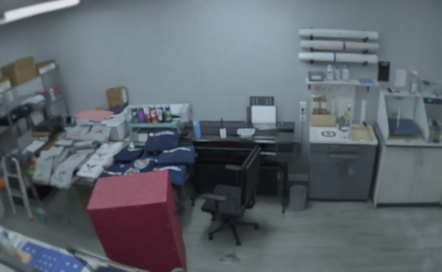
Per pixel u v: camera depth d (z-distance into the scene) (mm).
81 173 3228
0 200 3810
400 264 2743
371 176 3529
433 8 2937
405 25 3133
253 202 3215
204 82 3995
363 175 3545
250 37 3625
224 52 3770
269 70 3758
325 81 3531
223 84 3956
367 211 3577
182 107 3813
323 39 3452
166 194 2410
